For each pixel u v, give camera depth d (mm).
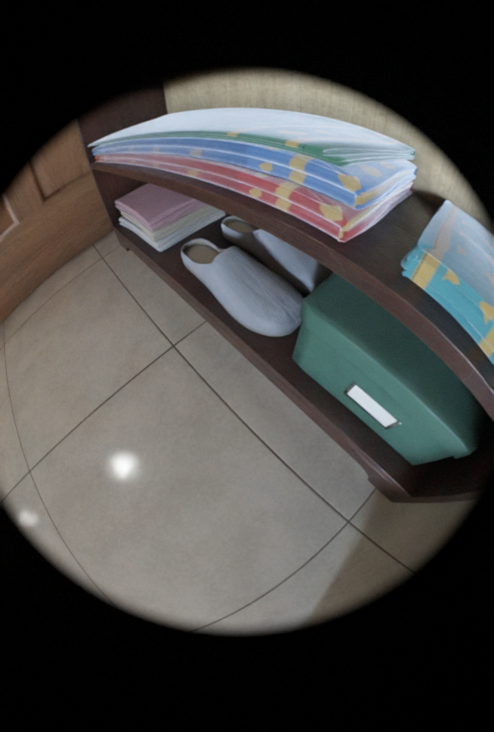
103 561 245
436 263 98
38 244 497
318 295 230
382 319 213
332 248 136
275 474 329
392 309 125
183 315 482
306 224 150
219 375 414
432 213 181
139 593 218
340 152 99
